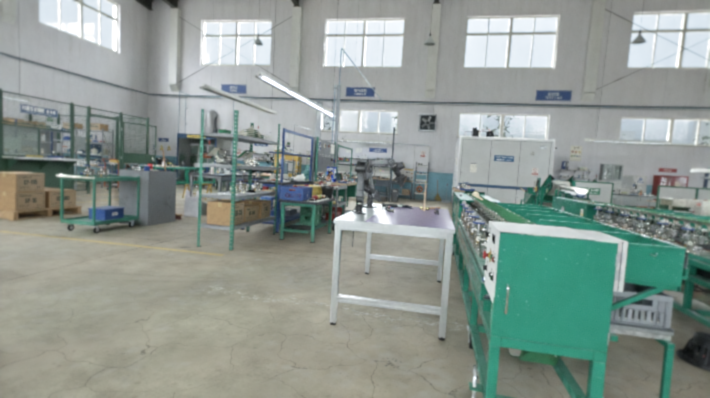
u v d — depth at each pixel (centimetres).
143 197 652.7
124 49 1778.4
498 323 175.1
